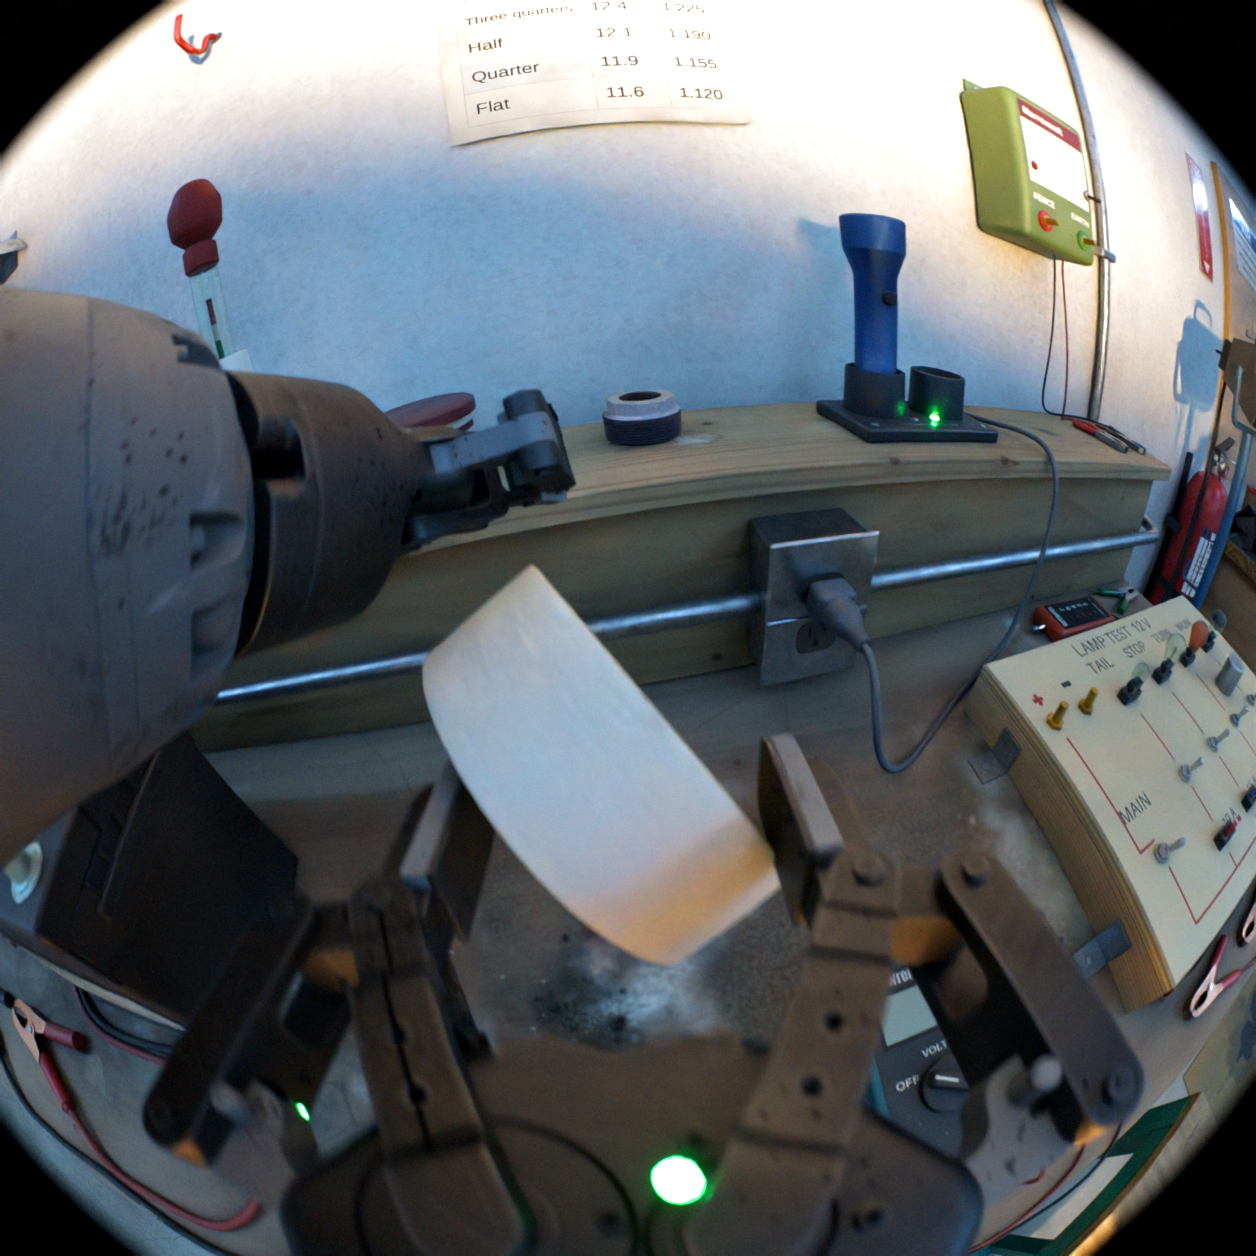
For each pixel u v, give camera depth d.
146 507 0.051
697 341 0.424
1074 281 0.354
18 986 0.149
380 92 0.220
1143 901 0.155
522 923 0.289
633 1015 0.237
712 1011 0.233
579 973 0.260
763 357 0.438
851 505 0.360
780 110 0.270
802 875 0.080
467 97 0.242
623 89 0.254
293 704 0.405
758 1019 0.224
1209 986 0.095
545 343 0.410
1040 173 0.215
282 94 0.186
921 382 0.355
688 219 0.348
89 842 0.134
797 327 0.419
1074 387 0.455
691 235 0.358
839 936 0.060
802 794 0.090
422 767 0.396
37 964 0.184
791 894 0.087
